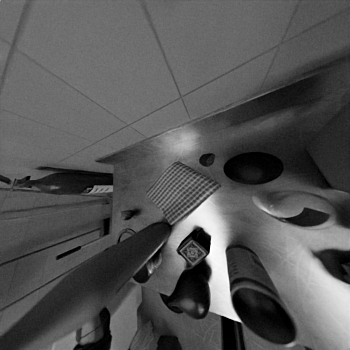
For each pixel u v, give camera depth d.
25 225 0.812
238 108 0.212
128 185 0.402
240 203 0.225
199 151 0.299
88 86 0.147
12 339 0.082
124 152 0.358
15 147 0.271
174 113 0.219
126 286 1.031
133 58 0.123
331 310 0.147
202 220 0.252
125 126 0.241
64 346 0.787
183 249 0.219
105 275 0.126
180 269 0.248
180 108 0.207
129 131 0.261
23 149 0.285
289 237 0.181
